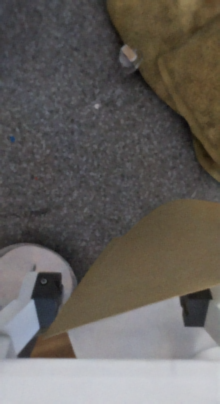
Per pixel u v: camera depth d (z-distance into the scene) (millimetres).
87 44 346
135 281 141
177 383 95
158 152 363
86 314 121
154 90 336
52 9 341
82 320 116
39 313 138
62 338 1203
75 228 377
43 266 372
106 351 560
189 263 143
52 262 372
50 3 340
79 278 387
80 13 341
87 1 339
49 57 348
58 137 361
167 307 547
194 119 330
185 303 138
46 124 359
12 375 97
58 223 376
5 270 373
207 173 367
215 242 160
